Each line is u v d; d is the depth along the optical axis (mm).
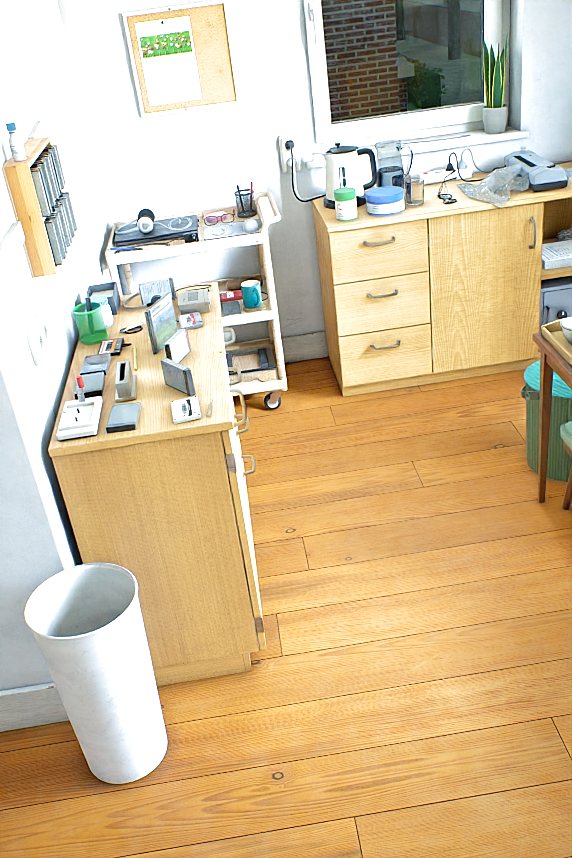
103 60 3282
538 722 2042
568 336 2410
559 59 3461
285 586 2586
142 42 3255
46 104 2625
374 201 3221
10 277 1881
